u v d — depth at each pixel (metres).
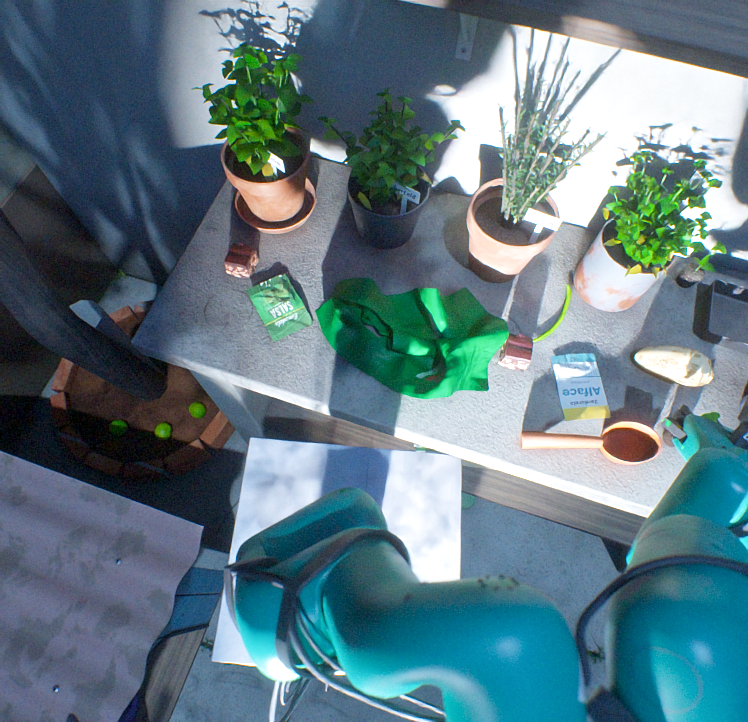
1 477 0.987
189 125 1.108
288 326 0.901
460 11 0.541
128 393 1.677
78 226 1.678
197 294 0.928
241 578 0.474
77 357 1.069
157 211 1.471
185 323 0.904
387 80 0.857
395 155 0.830
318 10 0.786
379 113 0.828
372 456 0.892
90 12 0.922
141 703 1.329
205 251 0.967
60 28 0.978
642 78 0.721
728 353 0.894
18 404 1.659
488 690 0.271
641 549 0.391
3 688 0.813
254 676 1.419
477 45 0.756
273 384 0.860
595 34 0.518
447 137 0.801
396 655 0.292
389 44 0.799
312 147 1.052
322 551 0.453
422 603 0.302
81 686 0.785
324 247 0.973
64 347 1.001
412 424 0.835
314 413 1.376
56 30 0.985
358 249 0.972
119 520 0.913
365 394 0.855
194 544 0.872
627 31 0.506
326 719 1.380
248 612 0.430
